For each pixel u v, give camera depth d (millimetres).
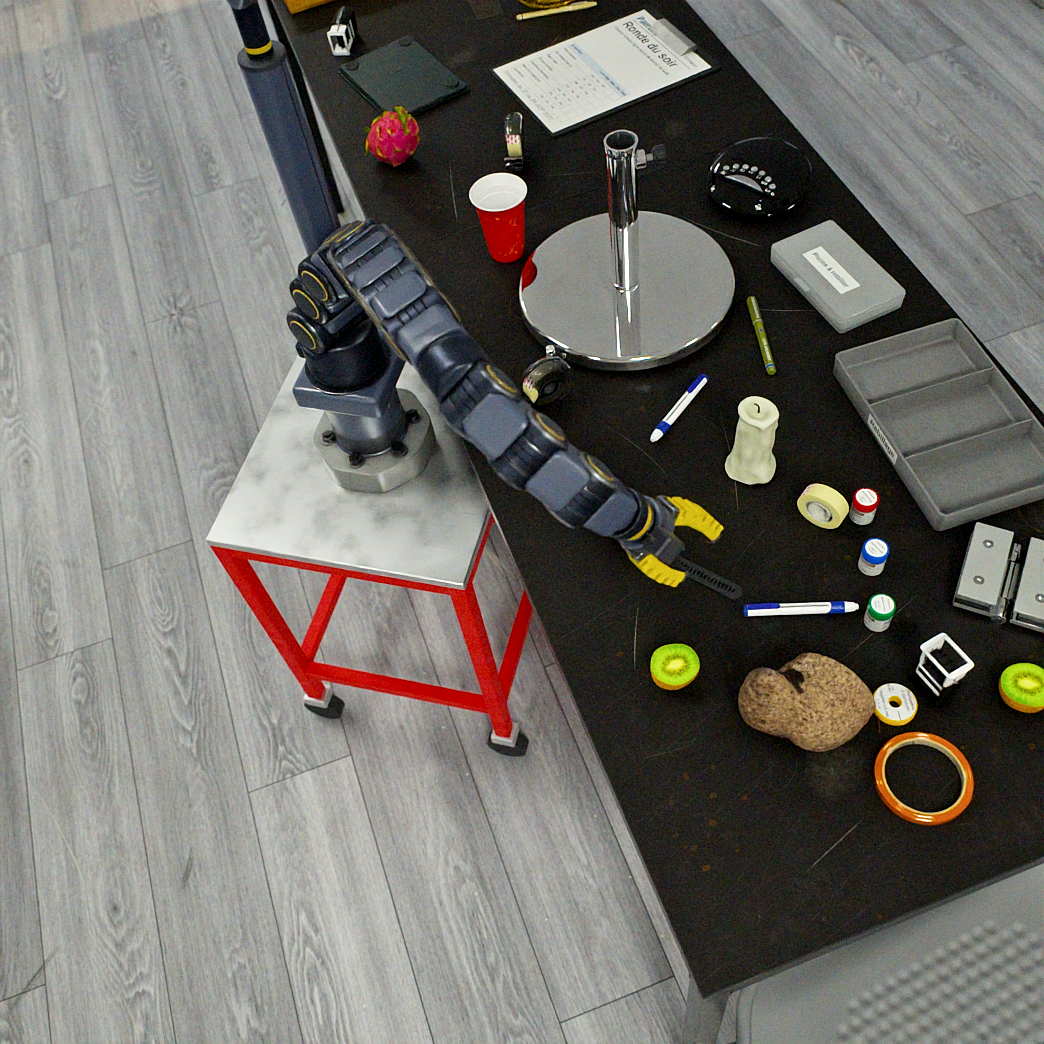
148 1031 1716
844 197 1572
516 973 1712
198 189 2913
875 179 2676
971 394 1344
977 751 1093
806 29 3056
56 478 2385
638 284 1470
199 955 1775
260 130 3036
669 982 1683
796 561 1237
